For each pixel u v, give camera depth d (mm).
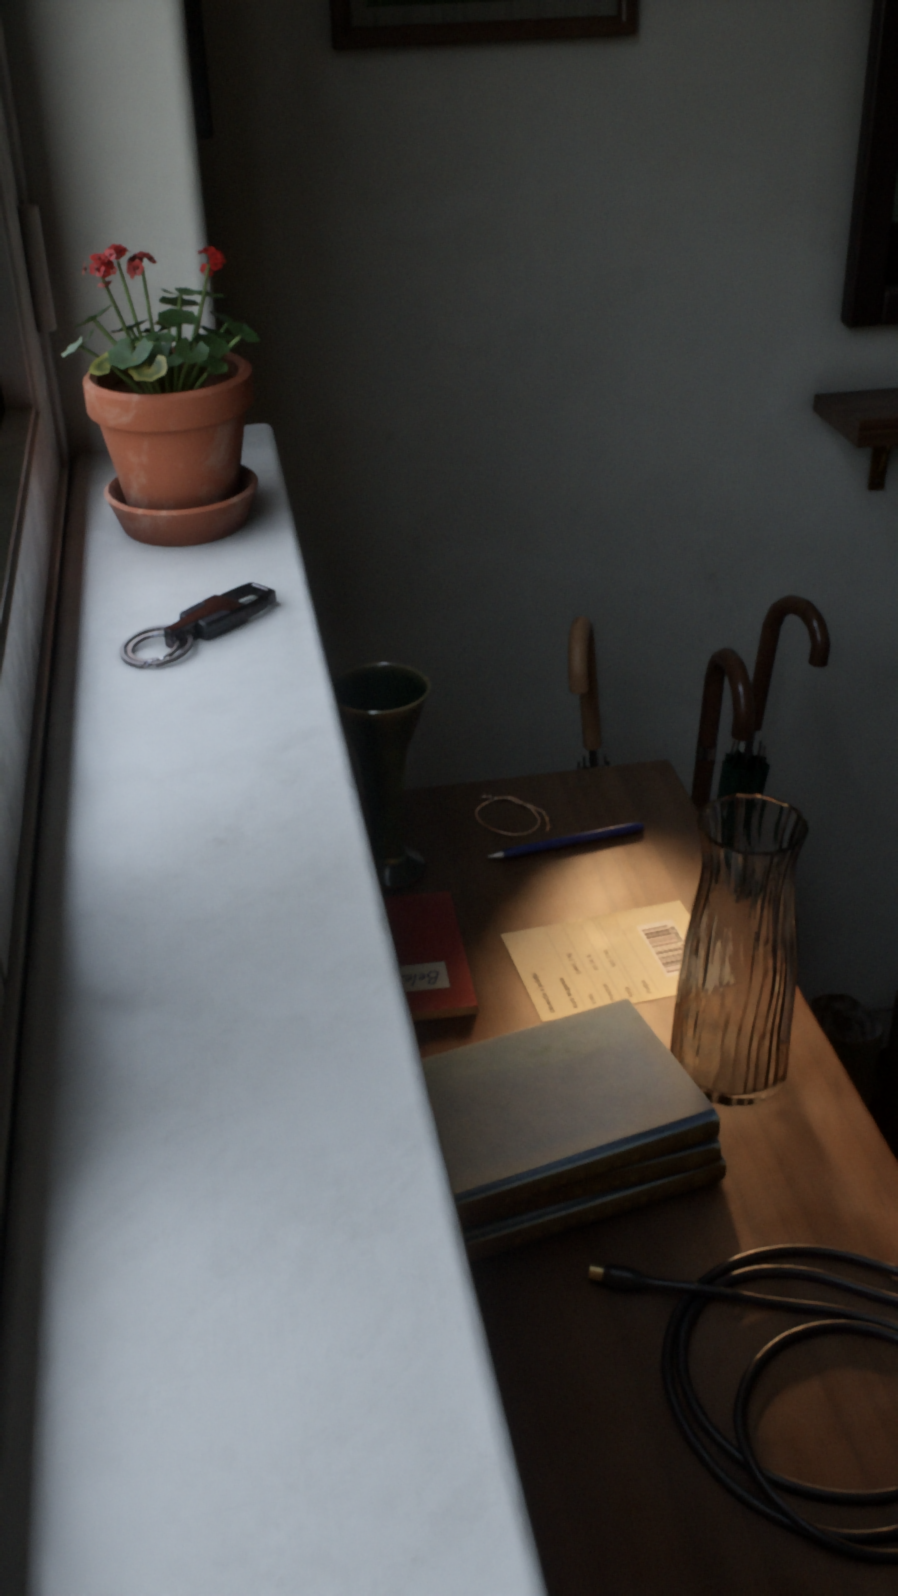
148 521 822
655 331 1679
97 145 870
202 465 812
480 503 1753
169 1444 374
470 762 1937
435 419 1690
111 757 650
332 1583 343
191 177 889
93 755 652
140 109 864
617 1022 1002
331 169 1532
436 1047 1079
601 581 1832
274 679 704
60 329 921
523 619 1842
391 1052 492
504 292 1628
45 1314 408
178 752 652
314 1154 455
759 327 1697
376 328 1626
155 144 875
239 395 803
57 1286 416
